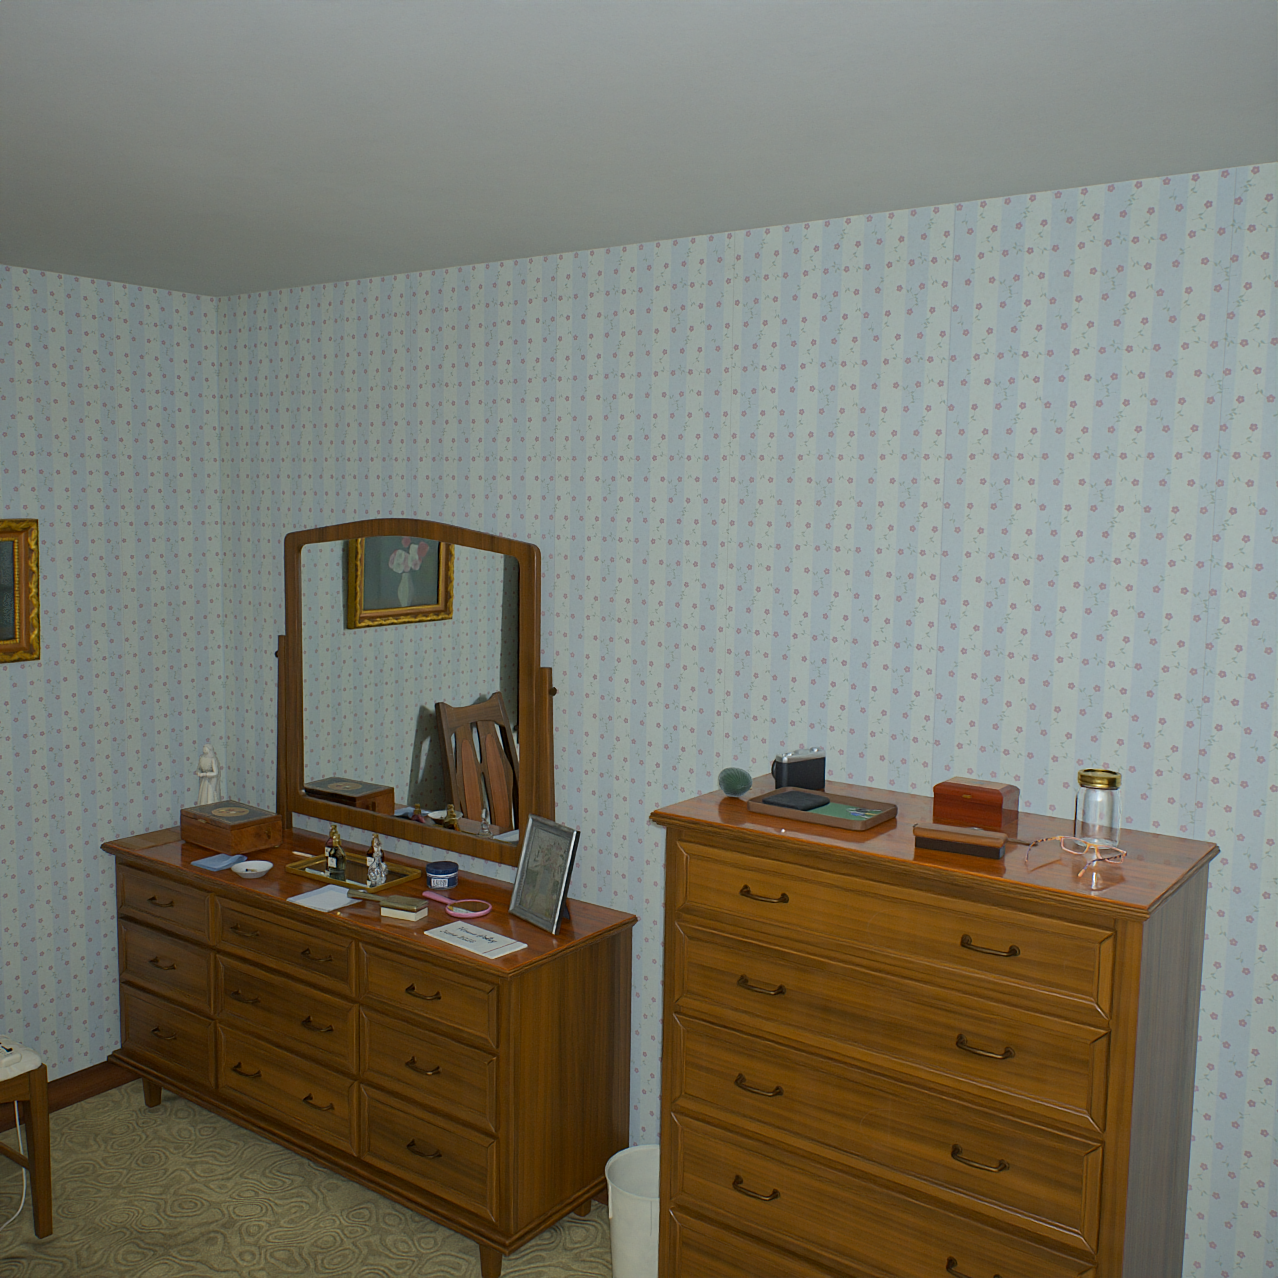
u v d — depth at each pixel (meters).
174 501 3.973
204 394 4.029
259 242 3.120
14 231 3.031
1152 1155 2.190
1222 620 2.351
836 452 2.791
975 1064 2.193
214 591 4.114
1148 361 2.392
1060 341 2.485
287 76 1.858
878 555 2.751
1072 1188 2.108
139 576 3.896
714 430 2.973
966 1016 2.196
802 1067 2.401
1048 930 2.092
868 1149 2.331
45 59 1.800
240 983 3.437
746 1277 2.516
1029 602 2.563
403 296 3.542
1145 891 2.061
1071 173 2.341
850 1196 2.361
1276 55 1.707
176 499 3.978
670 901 2.572
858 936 2.308
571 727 3.304
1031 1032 2.129
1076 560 2.501
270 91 1.929
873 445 2.737
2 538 3.518
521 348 3.303
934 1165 2.254
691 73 1.817
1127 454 2.428
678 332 3.011
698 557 3.028
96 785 3.835
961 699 2.665
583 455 3.209
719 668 3.017
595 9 1.582
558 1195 3.042
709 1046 2.526
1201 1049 2.433
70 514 3.704
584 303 3.170
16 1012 3.689
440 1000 2.976
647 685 3.147
